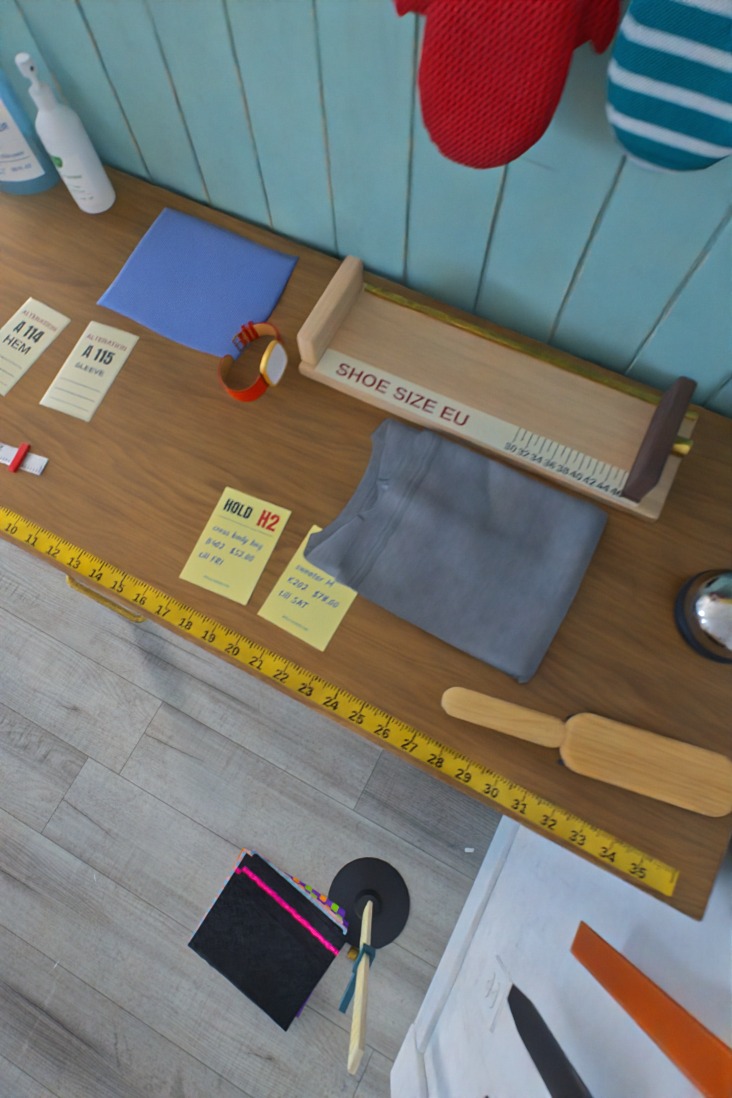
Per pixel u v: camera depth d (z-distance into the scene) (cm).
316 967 118.8
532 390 59.6
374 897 120.8
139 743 135.0
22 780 133.4
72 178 65.4
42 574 147.6
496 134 39.2
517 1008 64.3
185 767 133.1
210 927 121.5
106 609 144.5
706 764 46.7
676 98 33.5
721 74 31.6
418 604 54.0
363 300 63.5
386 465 58.8
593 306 57.1
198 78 55.9
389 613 54.8
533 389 59.7
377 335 62.1
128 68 58.9
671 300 52.9
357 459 59.5
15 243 69.1
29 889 126.8
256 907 122.3
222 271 66.8
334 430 60.6
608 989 51.2
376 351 61.6
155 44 54.9
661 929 57.1
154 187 70.9
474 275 60.9
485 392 59.7
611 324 57.9
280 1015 116.1
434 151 50.8
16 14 59.7
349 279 59.5
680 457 54.4
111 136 68.9
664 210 45.8
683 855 48.2
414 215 57.8
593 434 58.0
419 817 128.6
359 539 56.2
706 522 56.5
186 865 127.2
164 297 66.0
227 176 65.5
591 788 49.9
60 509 59.0
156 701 137.6
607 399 59.1
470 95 37.8
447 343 61.6
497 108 37.8
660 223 46.8
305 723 135.1
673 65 32.3
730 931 48.2
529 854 104.1
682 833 48.7
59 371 63.7
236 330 64.4
